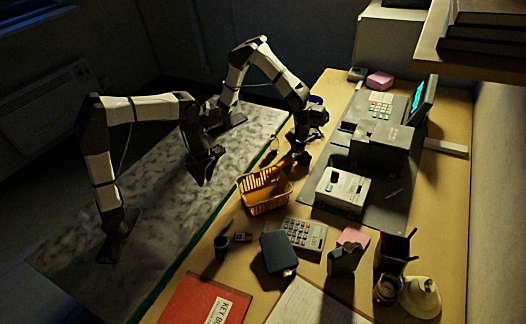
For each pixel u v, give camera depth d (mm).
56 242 930
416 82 1498
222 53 2636
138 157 2380
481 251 748
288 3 2059
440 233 876
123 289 800
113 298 784
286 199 968
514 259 580
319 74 2308
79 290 808
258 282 813
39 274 1690
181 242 893
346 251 719
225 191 1029
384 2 1505
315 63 2262
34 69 2147
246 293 778
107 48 2600
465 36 461
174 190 1052
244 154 1162
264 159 1173
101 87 2556
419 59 467
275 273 806
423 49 491
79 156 2450
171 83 3257
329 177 1001
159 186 1072
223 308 755
